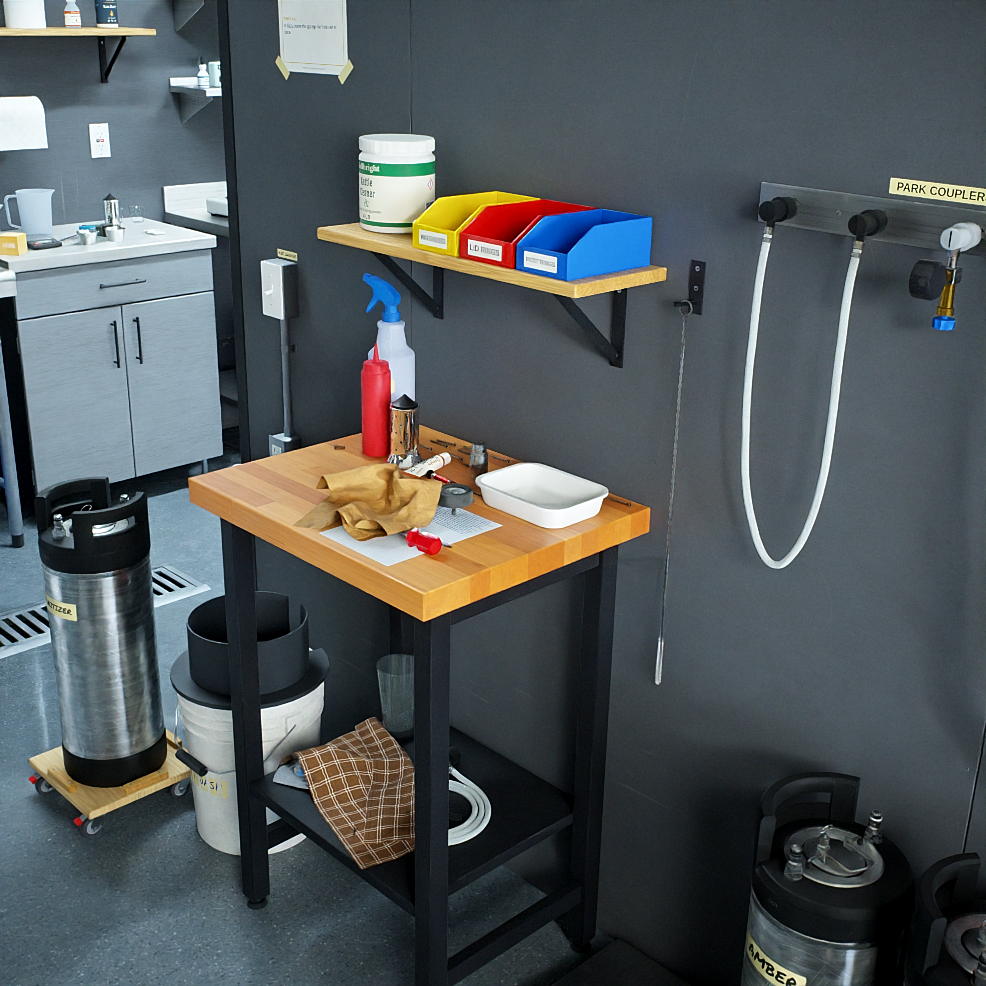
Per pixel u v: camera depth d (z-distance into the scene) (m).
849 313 1.784
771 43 1.772
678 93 1.902
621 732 2.318
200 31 4.742
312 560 1.996
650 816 2.316
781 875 1.775
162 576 4.000
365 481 2.100
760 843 1.796
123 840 2.728
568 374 2.201
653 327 2.042
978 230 1.595
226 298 5.134
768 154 1.817
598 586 2.156
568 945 2.454
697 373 2.000
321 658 2.710
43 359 4.116
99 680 2.668
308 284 2.682
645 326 2.053
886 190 1.701
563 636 2.370
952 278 1.593
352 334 2.614
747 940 1.870
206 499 2.190
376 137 2.217
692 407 2.023
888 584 1.842
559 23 2.033
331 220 2.575
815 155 1.764
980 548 1.725
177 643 3.556
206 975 2.359
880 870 1.785
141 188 4.748
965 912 1.704
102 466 4.370
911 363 1.734
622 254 1.952
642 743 2.286
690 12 1.854
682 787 2.240
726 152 1.866
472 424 2.412
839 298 1.790
